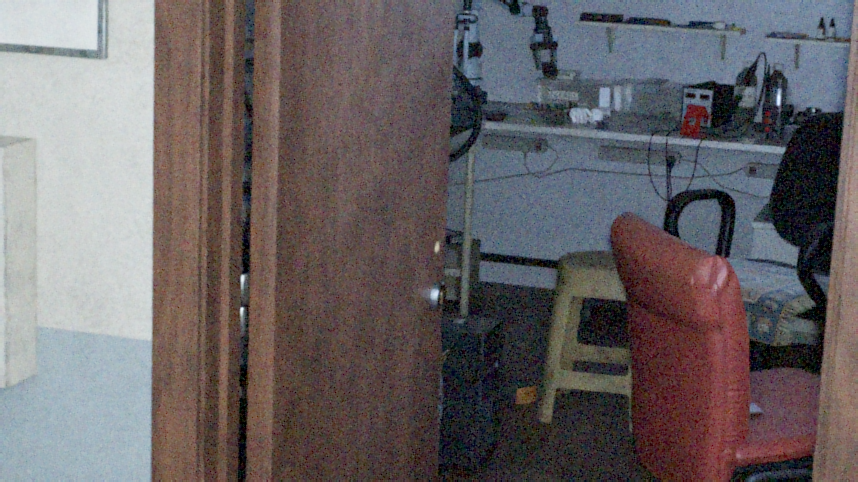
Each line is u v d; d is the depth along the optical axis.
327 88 2.725
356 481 3.042
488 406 5.195
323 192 2.753
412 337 3.261
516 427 5.599
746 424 4.050
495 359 5.217
